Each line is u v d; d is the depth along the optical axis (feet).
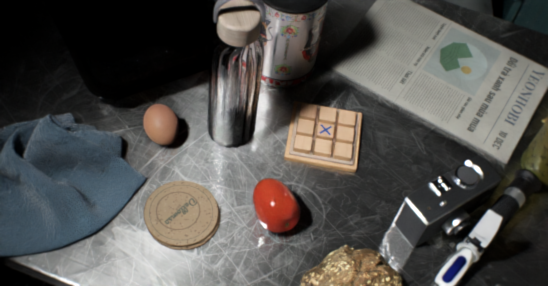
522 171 2.988
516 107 3.300
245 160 3.017
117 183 2.875
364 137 3.144
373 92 3.285
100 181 2.876
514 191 2.927
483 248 2.717
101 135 2.899
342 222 2.893
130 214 2.823
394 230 2.895
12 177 2.762
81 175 2.876
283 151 3.061
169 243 2.742
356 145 3.085
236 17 2.489
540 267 2.862
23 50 3.239
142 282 2.669
